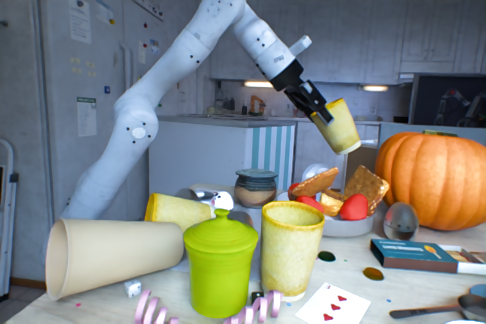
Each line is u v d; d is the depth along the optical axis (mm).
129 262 345
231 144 1749
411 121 3138
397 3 3369
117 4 1780
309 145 3508
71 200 662
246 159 1710
